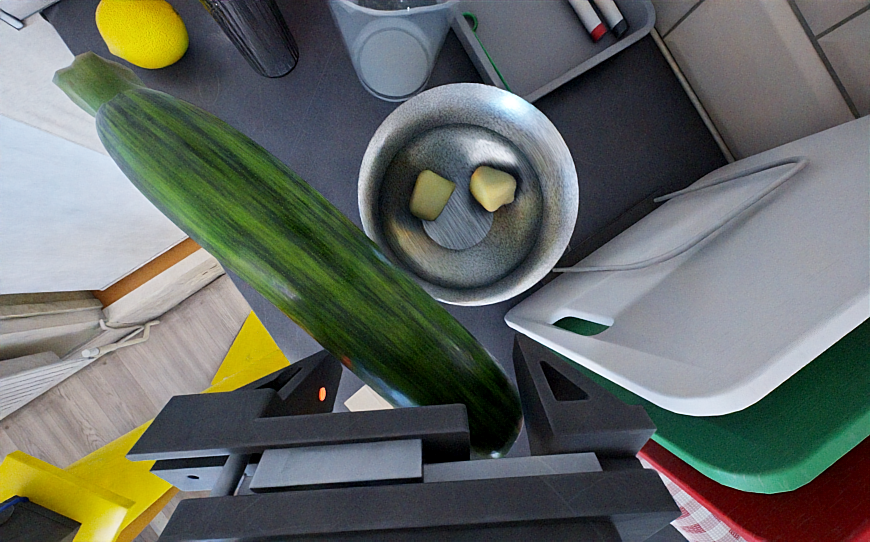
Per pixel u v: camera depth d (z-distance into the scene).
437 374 0.106
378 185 0.278
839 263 0.122
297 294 0.094
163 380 1.170
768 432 0.116
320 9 0.325
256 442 0.068
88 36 0.308
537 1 0.339
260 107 0.320
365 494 0.058
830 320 0.104
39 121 0.379
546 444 0.095
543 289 0.326
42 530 0.354
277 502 0.058
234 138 0.094
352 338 0.098
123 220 0.726
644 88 0.352
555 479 0.057
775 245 0.157
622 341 0.161
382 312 0.100
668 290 0.178
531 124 0.262
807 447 0.105
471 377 0.111
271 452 0.069
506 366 0.341
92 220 0.670
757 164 0.279
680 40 0.334
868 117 0.228
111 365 1.156
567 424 0.089
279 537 0.055
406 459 0.065
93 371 1.151
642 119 0.352
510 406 0.118
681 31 0.329
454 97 0.256
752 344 0.112
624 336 0.164
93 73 0.085
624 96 0.351
